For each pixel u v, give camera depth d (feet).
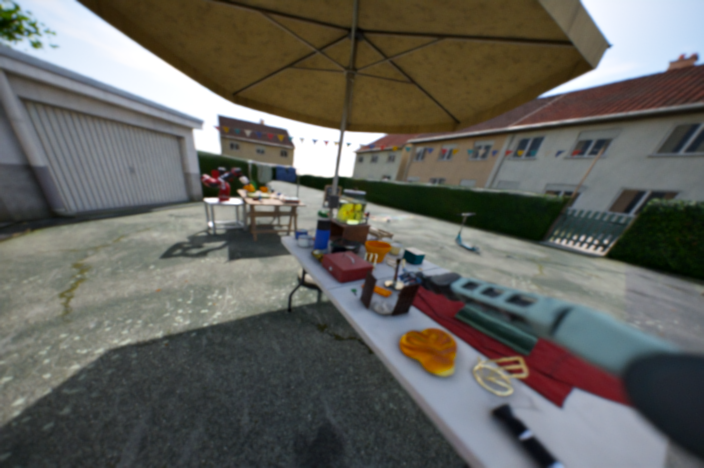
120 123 12.366
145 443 2.457
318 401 3.120
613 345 0.789
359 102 6.805
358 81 5.819
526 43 3.232
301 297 5.718
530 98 4.073
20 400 2.741
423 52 4.230
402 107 6.548
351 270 2.799
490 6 2.673
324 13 3.647
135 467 2.259
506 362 1.763
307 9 3.520
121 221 10.611
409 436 2.805
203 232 10.284
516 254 12.401
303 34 4.213
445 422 1.281
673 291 9.148
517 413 1.372
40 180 9.216
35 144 9.088
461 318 2.234
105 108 11.135
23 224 8.827
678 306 7.696
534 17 2.683
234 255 7.981
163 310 4.660
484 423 1.291
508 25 2.976
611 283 9.310
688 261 11.435
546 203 16.104
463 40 3.578
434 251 11.245
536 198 16.697
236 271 6.766
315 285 6.254
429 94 5.753
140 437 2.505
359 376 3.589
